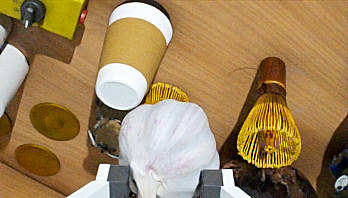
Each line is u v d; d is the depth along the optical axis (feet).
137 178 0.849
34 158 2.484
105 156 2.397
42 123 2.305
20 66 2.019
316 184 2.306
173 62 1.957
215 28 1.823
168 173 0.869
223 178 0.839
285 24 1.765
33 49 2.020
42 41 1.985
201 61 1.933
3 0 1.710
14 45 2.021
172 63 1.961
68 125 2.286
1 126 2.368
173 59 1.947
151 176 0.864
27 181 2.581
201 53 1.907
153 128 0.865
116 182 0.819
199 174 0.881
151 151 0.863
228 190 0.808
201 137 0.878
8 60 1.978
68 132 2.318
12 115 2.308
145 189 0.832
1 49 1.992
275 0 1.708
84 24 1.899
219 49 1.882
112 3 1.818
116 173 0.839
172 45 1.903
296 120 2.059
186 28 1.842
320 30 1.758
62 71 2.076
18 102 2.243
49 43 1.987
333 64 1.845
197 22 1.818
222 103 2.059
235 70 1.936
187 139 0.862
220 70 1.948
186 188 0.883
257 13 1.754
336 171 2.057
